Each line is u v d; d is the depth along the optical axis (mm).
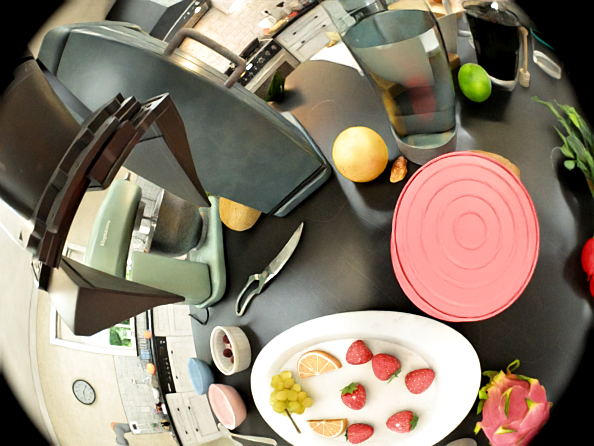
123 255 279
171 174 99
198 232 481
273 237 347
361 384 167
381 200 221
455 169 90
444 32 91
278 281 313
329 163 294
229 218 371
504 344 72
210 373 373
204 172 207
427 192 104
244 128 177
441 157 98
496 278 60
